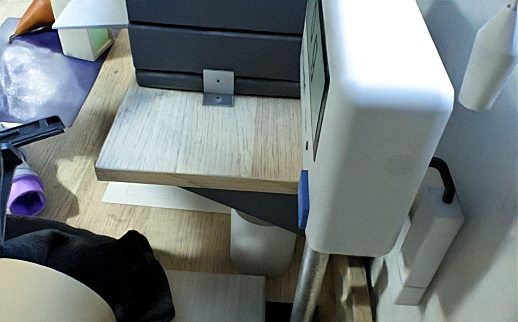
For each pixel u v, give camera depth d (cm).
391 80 18.7
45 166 69.4
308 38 31.3
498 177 24.9
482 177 26.7
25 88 82.4
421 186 36.4
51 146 72.5
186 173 39.7
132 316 47.4
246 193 44.1
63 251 50.6
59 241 52.7
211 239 61.5
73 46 88.2
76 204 64.6
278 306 53.9
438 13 35.3
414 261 30.1
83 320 37.0
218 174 39.8
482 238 26.2
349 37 21.0
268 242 52.4
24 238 47.2
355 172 21.2
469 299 27.2
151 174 39.9
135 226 62.4
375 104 18.7
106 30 91.6
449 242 28.5
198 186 40.7
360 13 22.6
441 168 25.6
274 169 40.6
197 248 60.4
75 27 46.6
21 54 90.0
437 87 18.6
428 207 28.2
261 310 49.5
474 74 13.1
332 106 19.7
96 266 47.3
